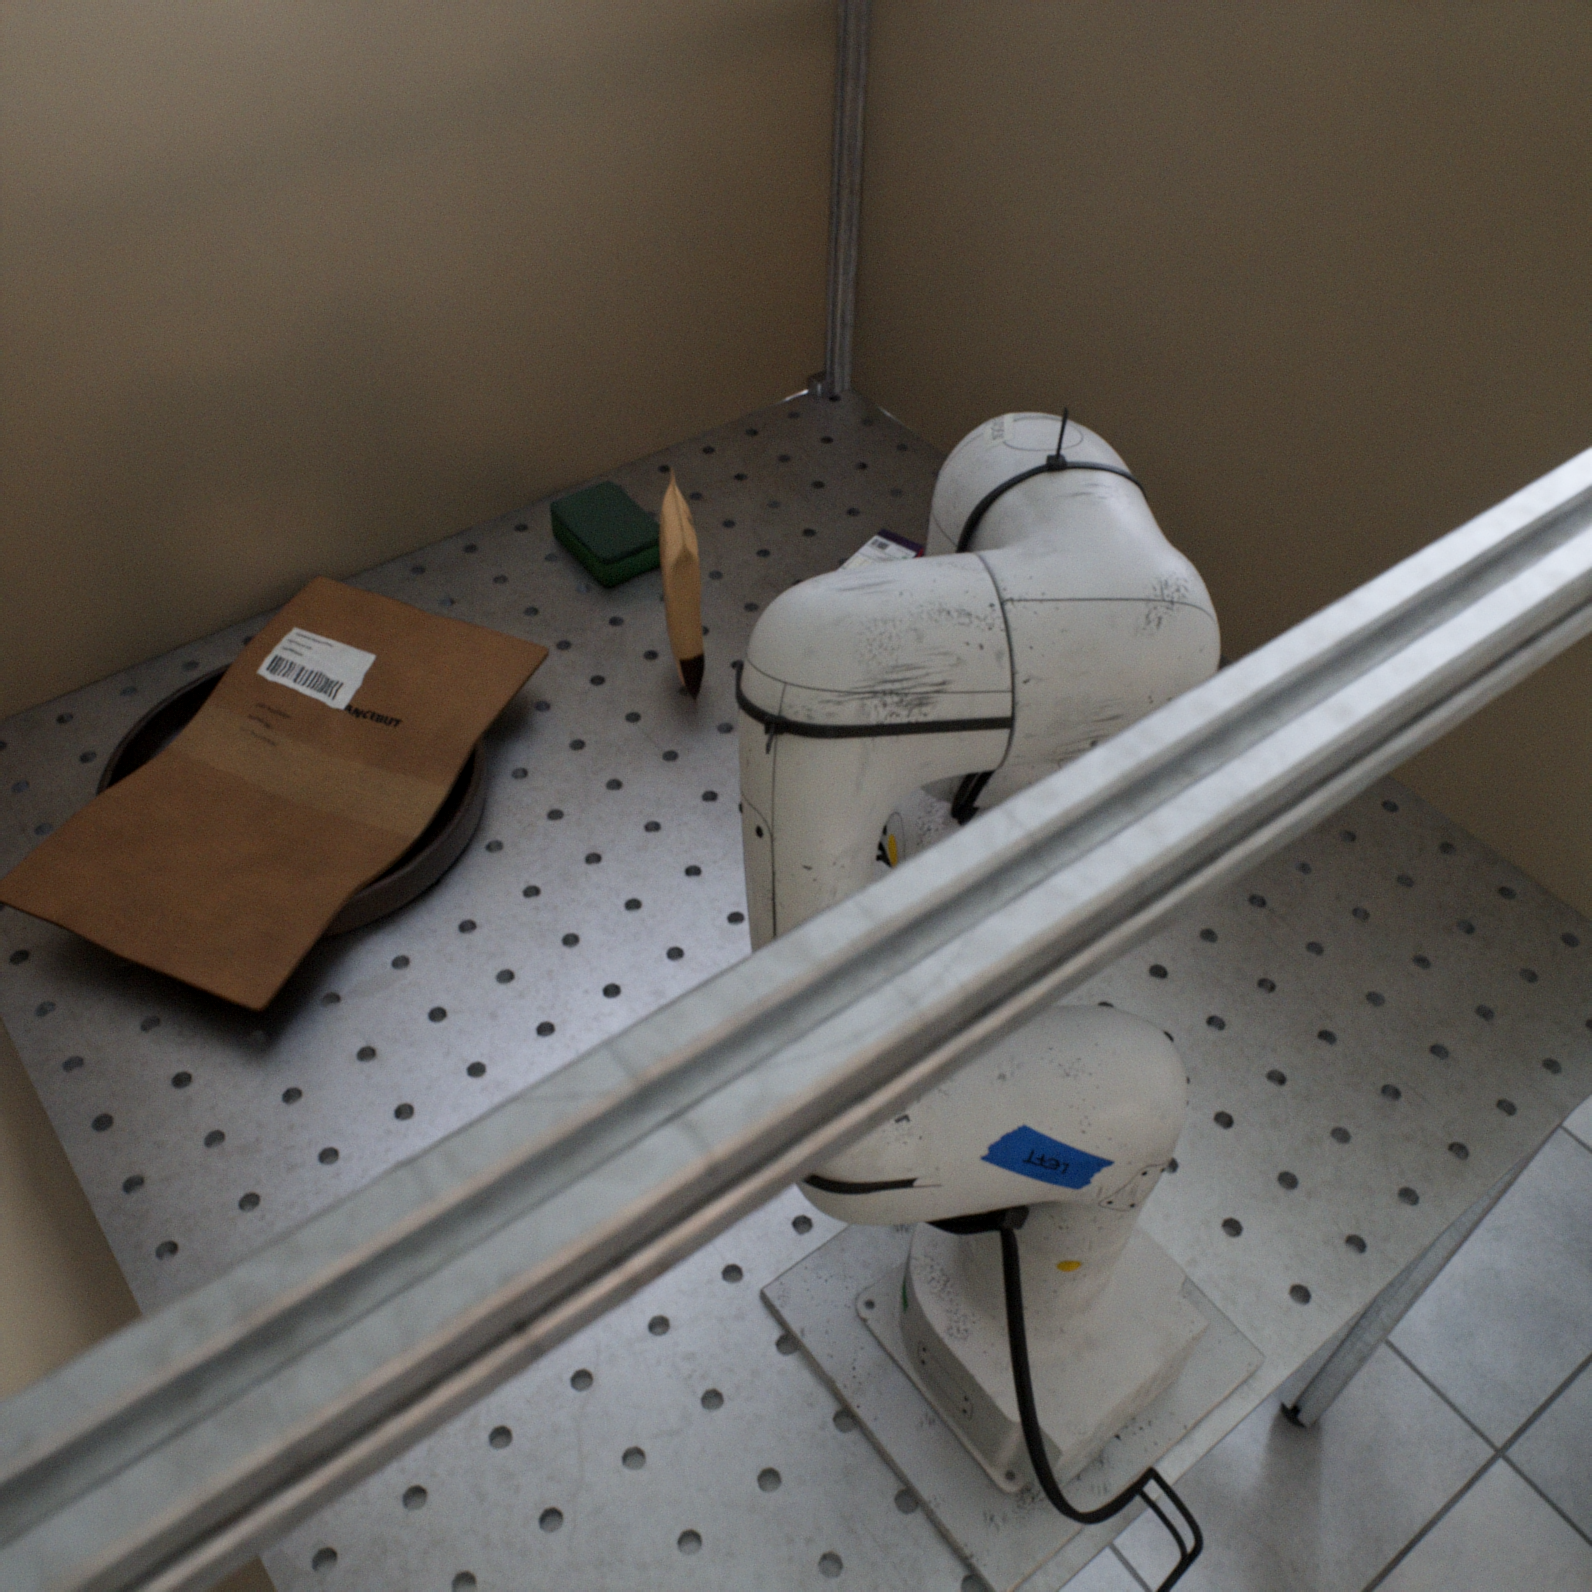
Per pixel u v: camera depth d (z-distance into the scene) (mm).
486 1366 151
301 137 982
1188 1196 869
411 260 1089
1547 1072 932
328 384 1109
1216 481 1113
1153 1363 715
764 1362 797
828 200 1305
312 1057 919
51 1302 541
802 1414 778
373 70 985
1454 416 925
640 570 1238
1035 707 502
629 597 1223
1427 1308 1648
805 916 520
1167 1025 950
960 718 498
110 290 966
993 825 186
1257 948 994
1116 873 181
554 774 1086
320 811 1038
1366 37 859
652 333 1274
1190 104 979
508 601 1216
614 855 1035
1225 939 998
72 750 1091
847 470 1352
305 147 988
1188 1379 785
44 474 1014
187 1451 133
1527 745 992
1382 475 989
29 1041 921
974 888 183
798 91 1212
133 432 1036
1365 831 1067
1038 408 1238
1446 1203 869
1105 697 505
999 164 1146
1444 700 222
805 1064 162
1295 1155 889
